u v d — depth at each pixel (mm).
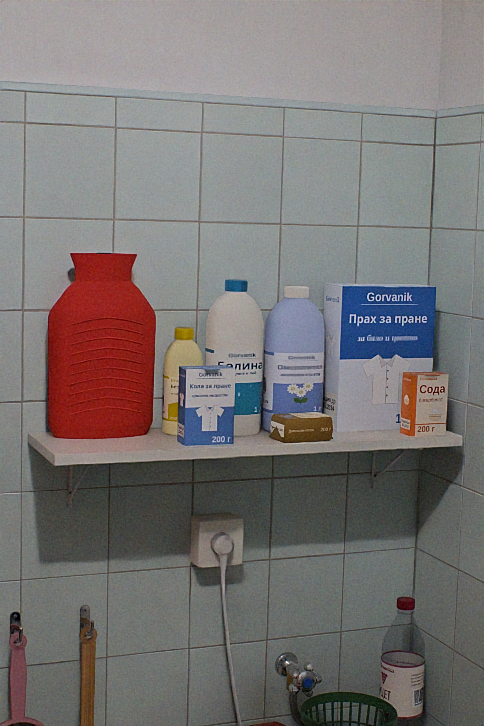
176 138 2040
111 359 1956
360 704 2211
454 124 2158
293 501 2203
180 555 2134
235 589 2181
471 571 2131
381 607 2298
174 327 2079
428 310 2134
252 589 2193
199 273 2085
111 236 2019
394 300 2106
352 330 2081
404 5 2174
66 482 2041
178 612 2145
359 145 2166
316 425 1994
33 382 2000
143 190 2030
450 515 2193
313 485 2214
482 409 2091
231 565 2172
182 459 1909
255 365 2027
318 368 2069
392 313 2107
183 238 2066
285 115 2107
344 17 2134
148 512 2102
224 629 2182
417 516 2312
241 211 2099
